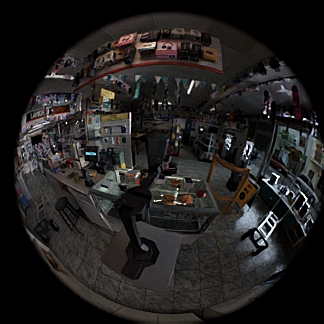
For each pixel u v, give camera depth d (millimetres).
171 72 1427
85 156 957
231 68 749
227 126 4902
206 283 481
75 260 358
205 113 5837
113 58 349
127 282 446
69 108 1817
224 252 877
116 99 3460
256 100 1422
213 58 347
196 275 621
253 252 640
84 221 1033
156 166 478
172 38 270
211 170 1794
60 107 1406
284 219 802
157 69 1300
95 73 439
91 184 736
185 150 5647
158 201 1235
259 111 1994
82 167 998
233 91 1346
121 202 238
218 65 411
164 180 855
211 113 5794
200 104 3585
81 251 554
